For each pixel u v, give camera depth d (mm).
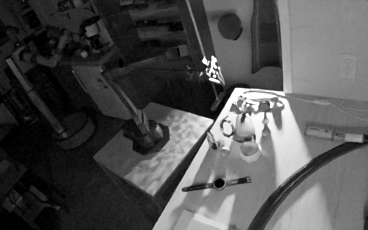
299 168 830
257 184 838
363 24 748
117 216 2142
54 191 2593
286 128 978
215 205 827
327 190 742
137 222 2043
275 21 1906
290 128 972
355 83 915
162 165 1107
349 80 922
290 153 888
